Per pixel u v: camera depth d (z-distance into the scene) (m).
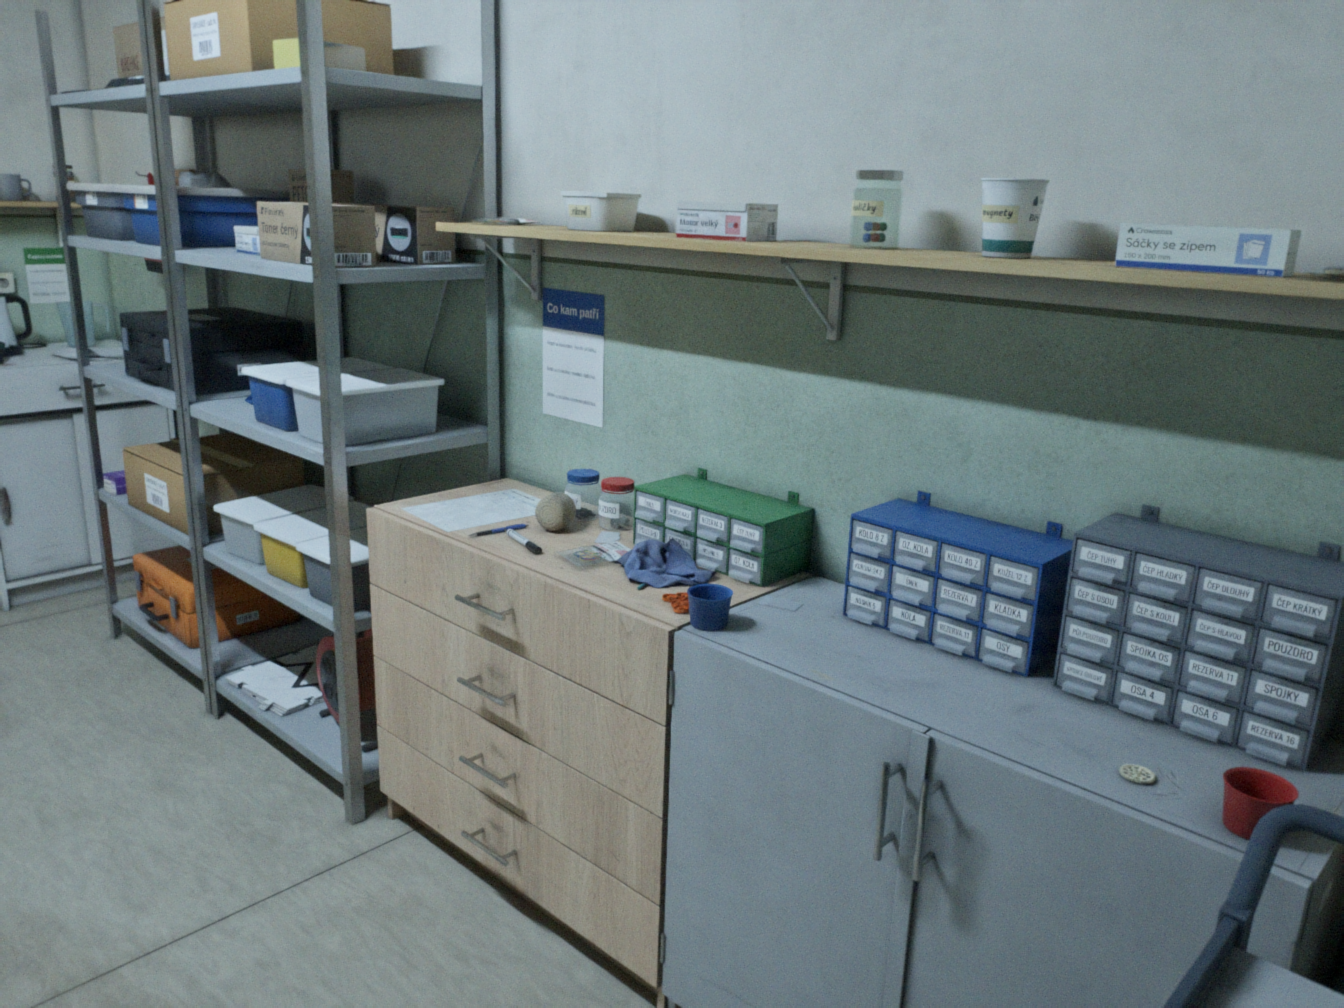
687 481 2.193
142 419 3.967
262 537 2.700
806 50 1.862
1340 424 1.402
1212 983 0.915
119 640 3.550
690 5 2.020
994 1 1.619
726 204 1.825
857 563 1.799
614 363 2.341
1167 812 1.266
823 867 1.612
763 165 1.969
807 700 1.575
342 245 2.275
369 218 2.305
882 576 1.768
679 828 1.827
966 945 1.456
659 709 1.807
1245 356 1.467
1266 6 1.376
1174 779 1.340
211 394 2.952
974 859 1.421
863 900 1.569
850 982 1.616
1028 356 1.682
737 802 1.716
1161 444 1.565
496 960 2.130
